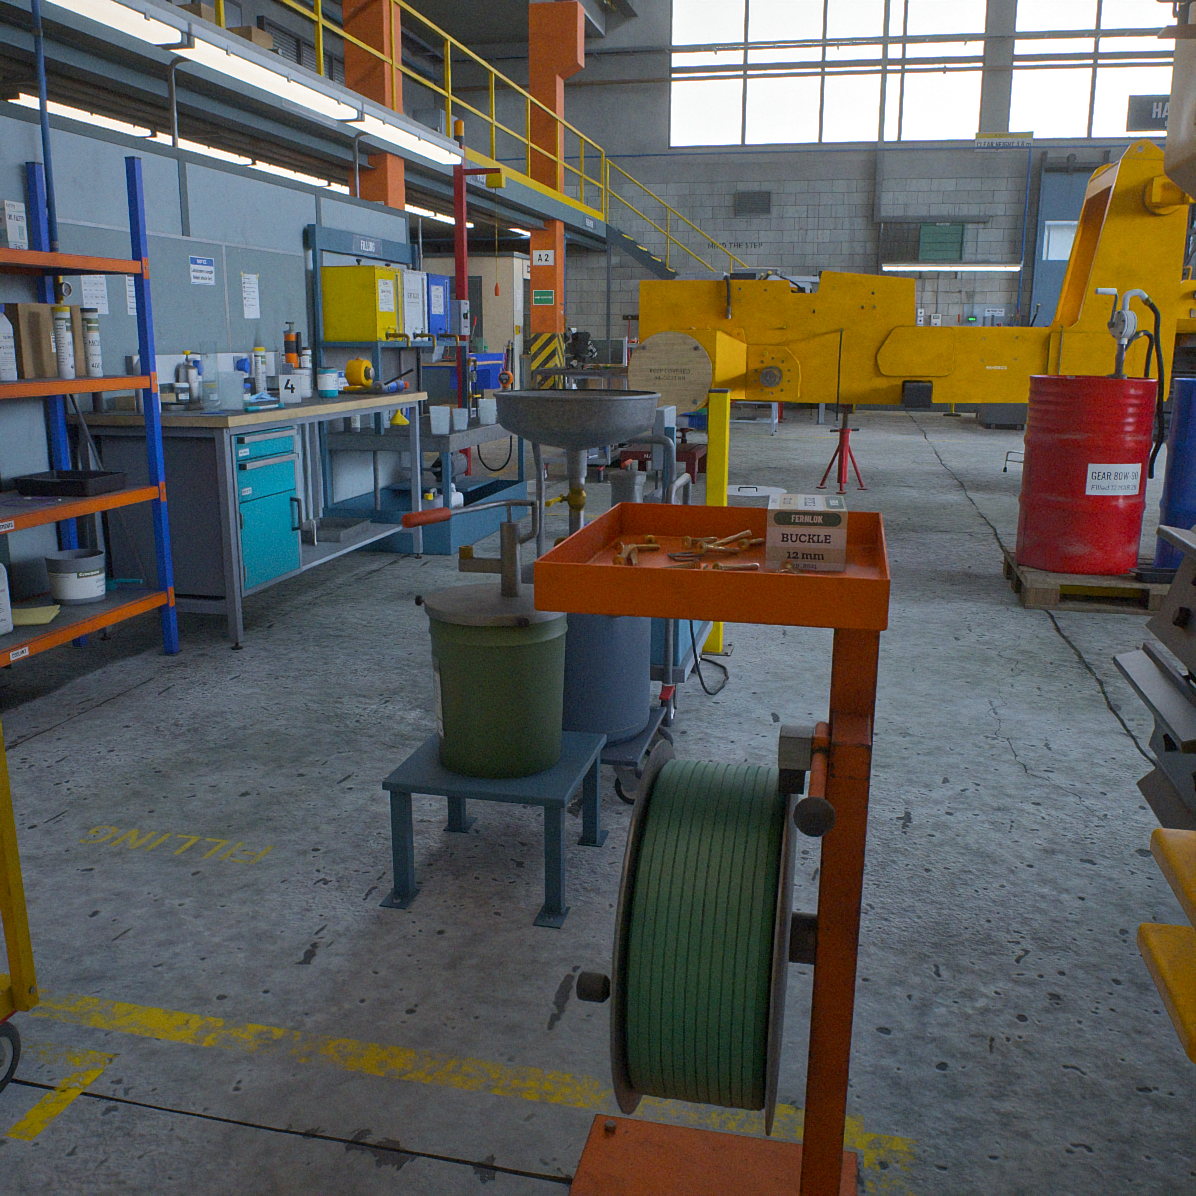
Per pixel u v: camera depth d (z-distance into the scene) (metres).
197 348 5.037
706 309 8.819
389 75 9.971
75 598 3.950
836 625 1.040
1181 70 1.862
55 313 3.651
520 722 2.349
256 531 4.387
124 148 4.500
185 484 4.256
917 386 8.403
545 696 2.372
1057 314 9.274
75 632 3.694
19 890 1.692
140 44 6.440
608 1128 1.684
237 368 5.293
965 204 18.146
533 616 2.291
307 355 5.684
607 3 18.659
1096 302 8.182
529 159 14.215
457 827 2.742
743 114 18.616
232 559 4.236
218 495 4.235
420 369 7.496
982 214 18.123
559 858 2.317
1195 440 4.943
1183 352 13.286
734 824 1.236
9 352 3.478
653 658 3.446
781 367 8.734
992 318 16.098
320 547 5.459
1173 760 2.046
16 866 1.683
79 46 6.208
